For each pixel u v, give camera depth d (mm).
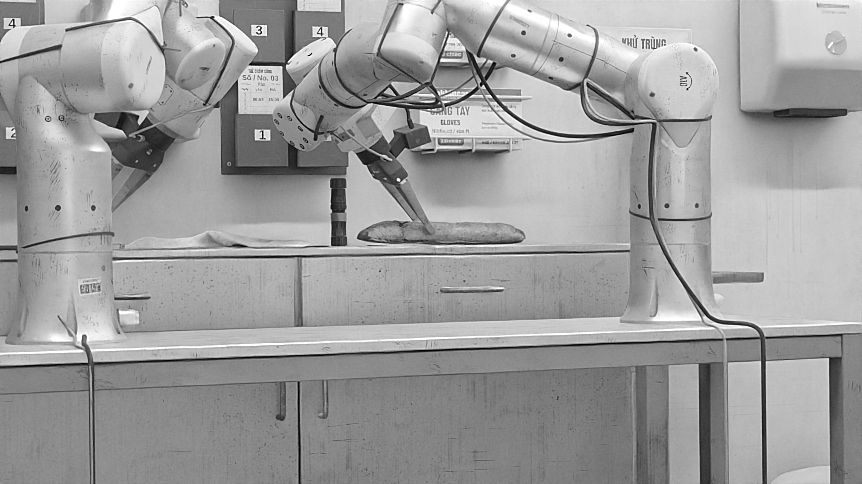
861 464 2707
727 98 3843
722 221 3838
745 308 3856
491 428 3161
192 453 2991
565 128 3723
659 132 2749
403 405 3109
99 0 2415
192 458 2991
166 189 3456
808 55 3701
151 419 2969
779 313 3882
